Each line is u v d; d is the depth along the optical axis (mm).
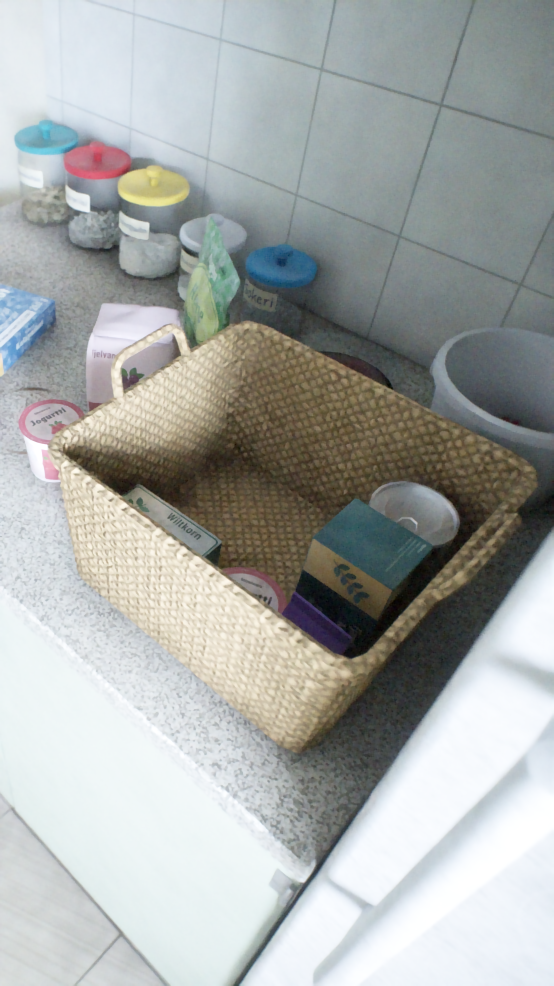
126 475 719
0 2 1187
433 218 860
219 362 739
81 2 1063
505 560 753
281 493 807
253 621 528
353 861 492
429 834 413
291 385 739
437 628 697
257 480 820
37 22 1152
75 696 792
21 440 868
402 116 826
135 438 699
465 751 355
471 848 289
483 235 829
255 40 904
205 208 1094
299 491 797
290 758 610
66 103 1187
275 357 737
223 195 1059
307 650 488
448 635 692
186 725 629
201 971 1000
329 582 603
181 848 797
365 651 625
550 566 272
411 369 967
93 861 1126
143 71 1047
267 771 603
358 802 587
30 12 1152
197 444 787
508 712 322
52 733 928
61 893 1362
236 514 785
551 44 695
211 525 775
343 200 929
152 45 1014
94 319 1038
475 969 451
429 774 385
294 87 899
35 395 924
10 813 1458
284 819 577
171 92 1032
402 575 564
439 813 396
